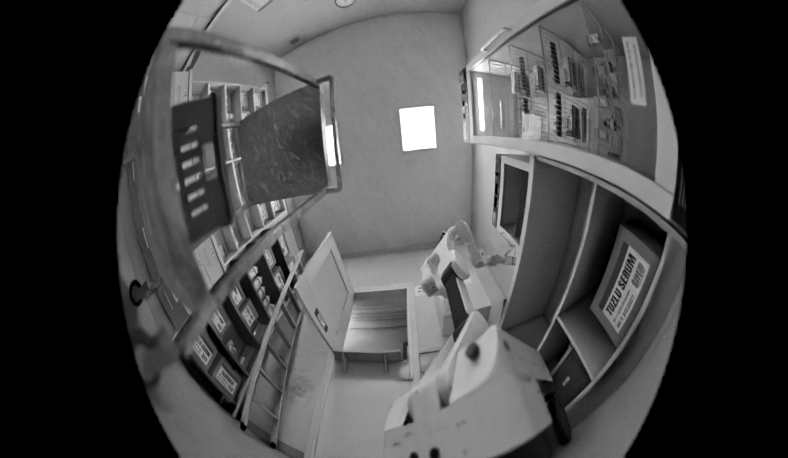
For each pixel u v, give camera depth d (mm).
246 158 623
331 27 1771
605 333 329
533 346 948
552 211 777
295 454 699
